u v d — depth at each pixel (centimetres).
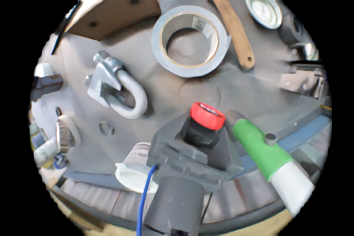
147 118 20.8
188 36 14.3
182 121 12.1
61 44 12.4
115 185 26.4
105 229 11.1
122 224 15.3
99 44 14.2
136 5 8.6
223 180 8.5
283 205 9.6
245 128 12.6
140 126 21.6
